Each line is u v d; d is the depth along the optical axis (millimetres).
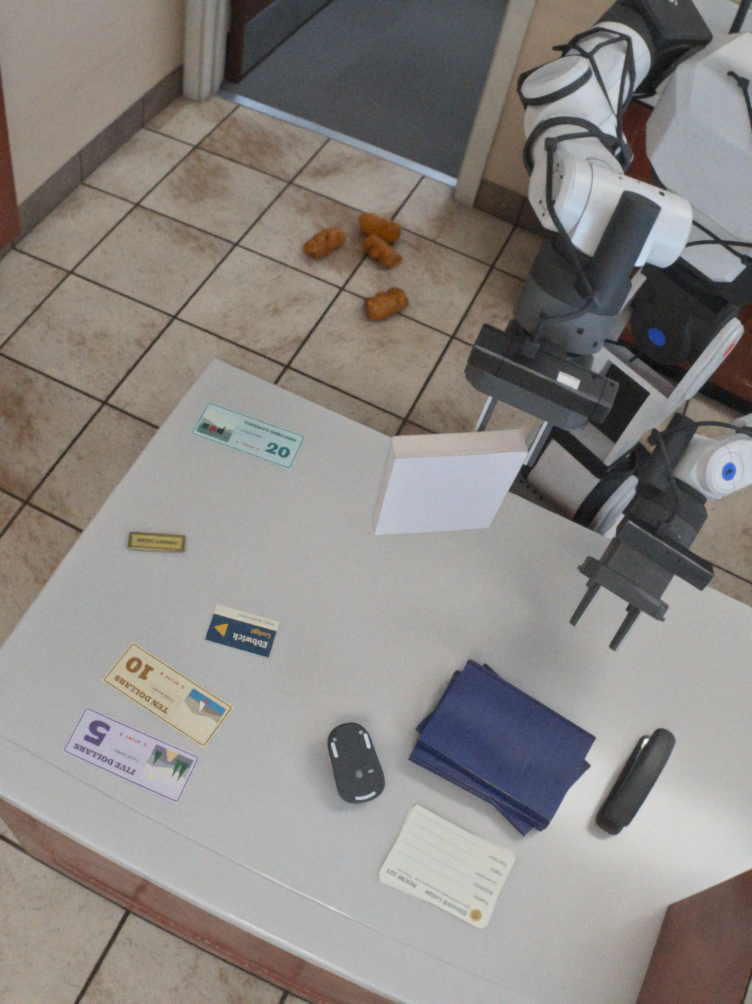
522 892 1119
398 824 1144
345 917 1076
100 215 2680
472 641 1289
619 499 1582
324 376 2479
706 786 1225
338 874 1101
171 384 2394
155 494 1334
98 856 1314
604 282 763
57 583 1241
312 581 1301
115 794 1110
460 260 2791
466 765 1151
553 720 1198
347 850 1118
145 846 1084
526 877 1130
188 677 1203
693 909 1047
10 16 2044
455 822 1155
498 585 1341
